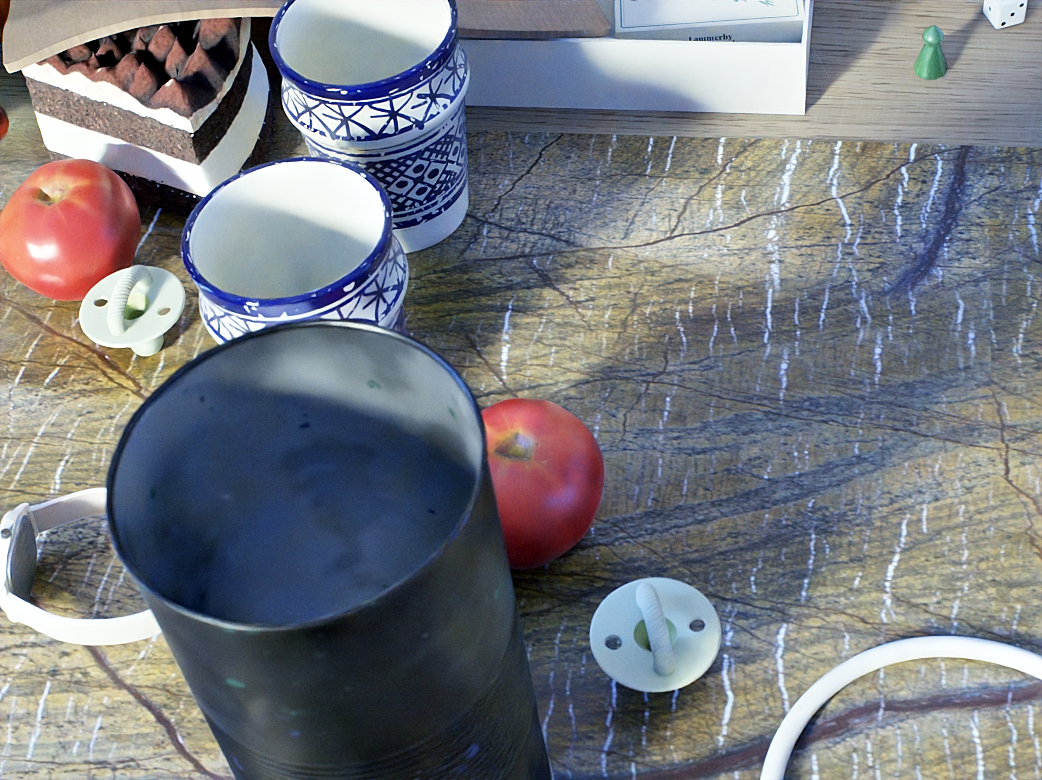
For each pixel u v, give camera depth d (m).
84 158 0.763
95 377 0.748
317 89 0.693
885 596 0.635
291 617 0.575
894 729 0.600
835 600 0.636
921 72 0.815
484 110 0.835
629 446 0.692
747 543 0.656
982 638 0.619
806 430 0.688
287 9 0.725
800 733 0.599
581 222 0.776
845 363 0.708
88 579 0.679
